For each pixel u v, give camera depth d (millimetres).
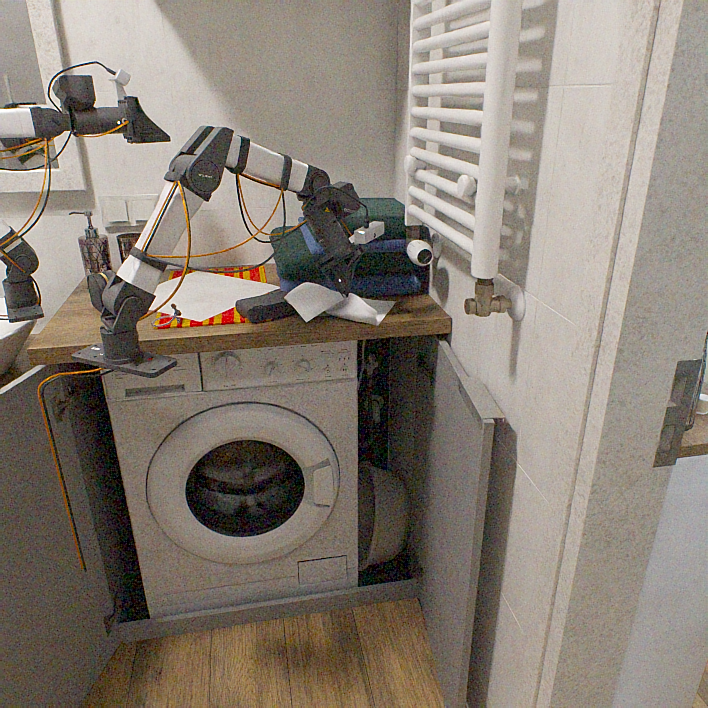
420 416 1554
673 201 656
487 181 886
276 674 1511
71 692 1388
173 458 1420
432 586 1515
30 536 1214
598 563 868
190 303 1389
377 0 1517
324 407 1478
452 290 1298
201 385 1391
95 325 1275
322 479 1512
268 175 1134
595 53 724
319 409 1477
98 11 1415
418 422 1578
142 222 1615
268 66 1530
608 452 785
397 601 1726
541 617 969
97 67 1460
